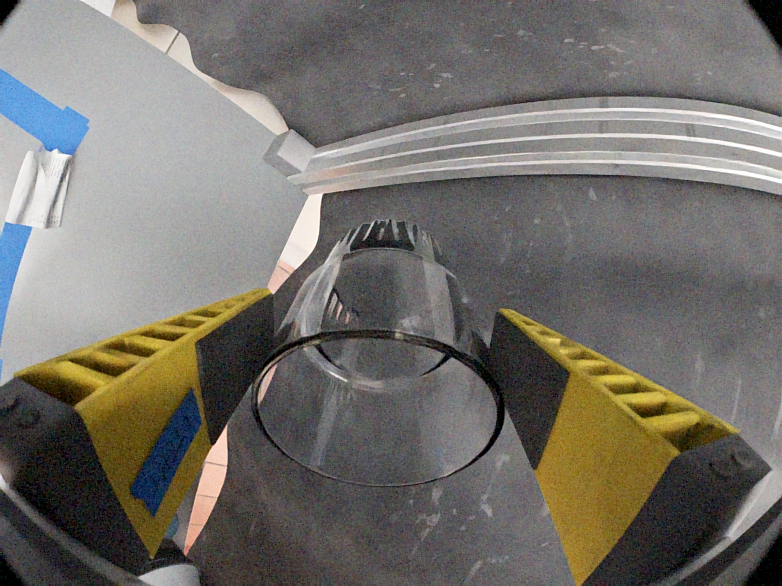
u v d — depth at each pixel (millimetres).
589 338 190
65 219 227
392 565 201
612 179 220
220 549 315
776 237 120
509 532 172
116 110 244
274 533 295
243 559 293
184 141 308
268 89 349
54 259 223
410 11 200
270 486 309
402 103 286
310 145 382
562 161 215
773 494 63
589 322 196
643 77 152
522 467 190
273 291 1216
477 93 240
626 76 160
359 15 211
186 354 56
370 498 234
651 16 113
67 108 200
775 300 114
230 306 87
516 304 235
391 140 309
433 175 297
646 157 173
